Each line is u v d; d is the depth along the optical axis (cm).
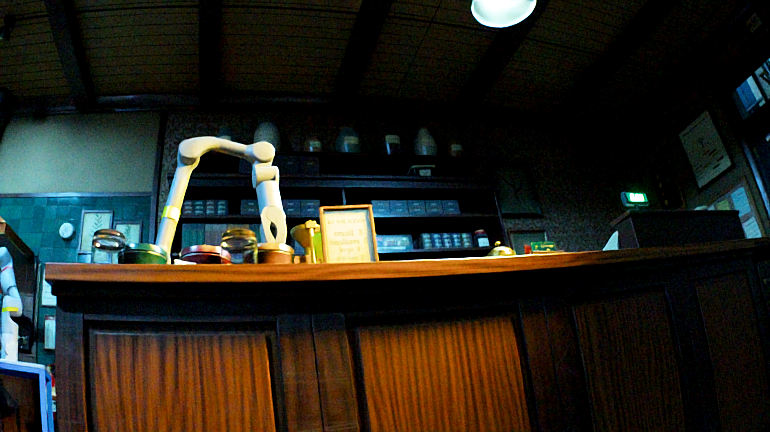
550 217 389.5
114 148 314.1
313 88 361.8
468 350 104.5
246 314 95.1
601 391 108.2
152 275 89.3
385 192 338.4
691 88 368.6
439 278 107.5
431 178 335.6
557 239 382.0
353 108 378.6
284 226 132.6
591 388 107.9
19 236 266.1
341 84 343.2
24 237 267.1
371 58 339.5
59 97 308.1
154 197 307.4
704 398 115.2
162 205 307.9
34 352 238.6
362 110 380.3
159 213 305.1
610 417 105.7
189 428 82.3
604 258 120.8
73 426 74.4
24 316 235.8
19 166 285.4
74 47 256.2
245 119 352.5
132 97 327.6
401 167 357.6
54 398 198.0
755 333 133.1
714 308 131.1
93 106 319.3
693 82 365.3
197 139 136.3
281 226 132.4
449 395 99.0
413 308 105.2
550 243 128.0
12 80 276.7
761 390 123.5
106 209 294.3
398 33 319.2
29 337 238.8
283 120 360.6
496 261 111.4
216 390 87.1
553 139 429.0
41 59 269.0
